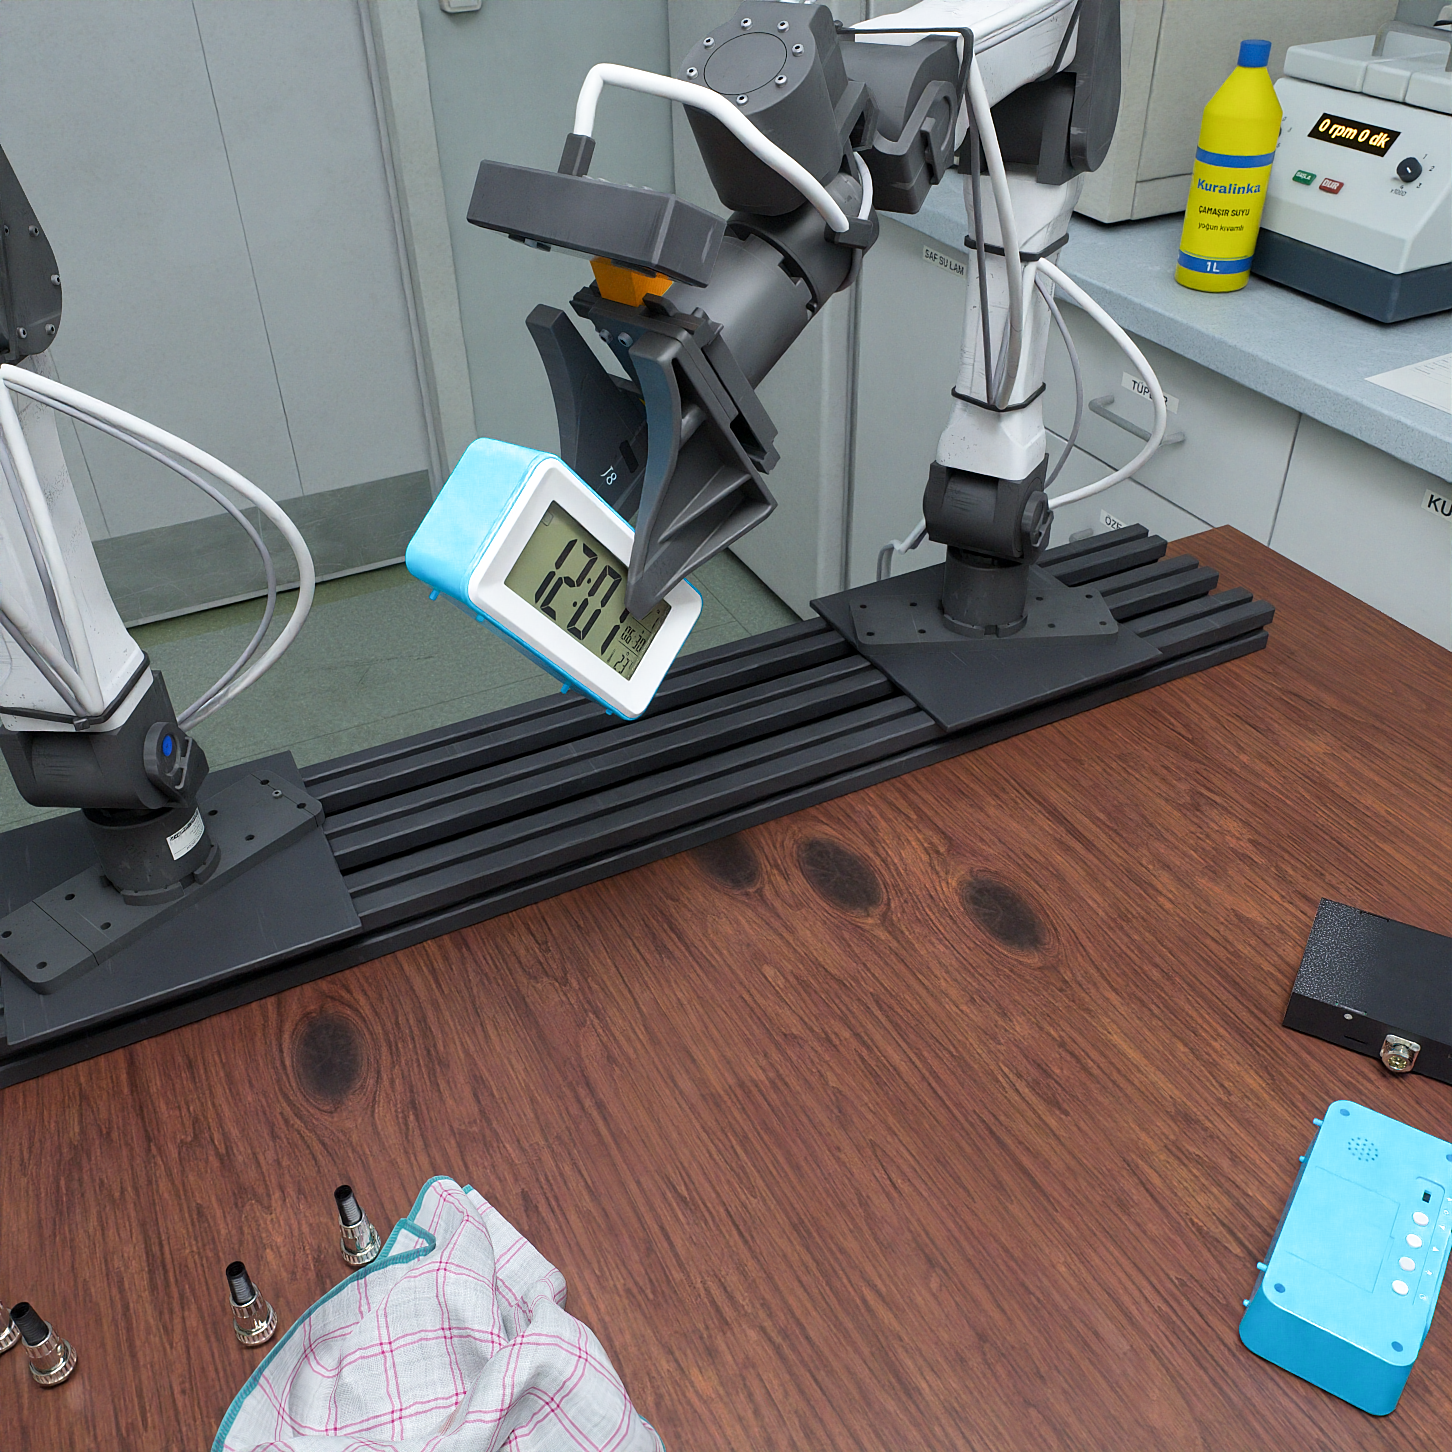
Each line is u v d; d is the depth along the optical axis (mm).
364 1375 618
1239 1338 639
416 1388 621
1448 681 1069
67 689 702
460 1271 630
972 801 962
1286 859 907
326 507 2784
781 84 523
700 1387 626
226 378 2562
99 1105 763
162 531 2660
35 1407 625
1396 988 772
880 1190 708
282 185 2428
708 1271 673
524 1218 699
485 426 2764
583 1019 806
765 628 2702
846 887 893
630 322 548
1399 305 1463
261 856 853
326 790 922
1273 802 954
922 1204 701
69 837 879
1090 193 1783
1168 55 1675
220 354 2534
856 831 938
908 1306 656
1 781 2353
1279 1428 606
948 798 965
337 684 2573
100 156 2280
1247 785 970
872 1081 765
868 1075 769
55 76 2193
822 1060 778
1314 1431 604
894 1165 720
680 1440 607
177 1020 803
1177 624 1080
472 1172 722
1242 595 1103
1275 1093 753
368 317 2620
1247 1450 598
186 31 2240
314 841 871
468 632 2713
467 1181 718
